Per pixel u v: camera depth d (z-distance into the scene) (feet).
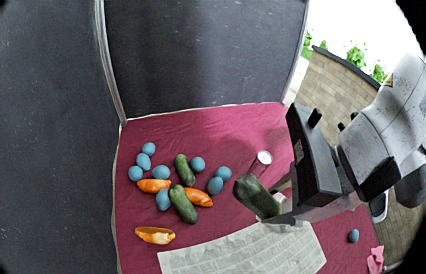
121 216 1.264
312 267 0.748
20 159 0.276
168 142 2.141
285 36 2.054
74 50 0.795
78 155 0.907
